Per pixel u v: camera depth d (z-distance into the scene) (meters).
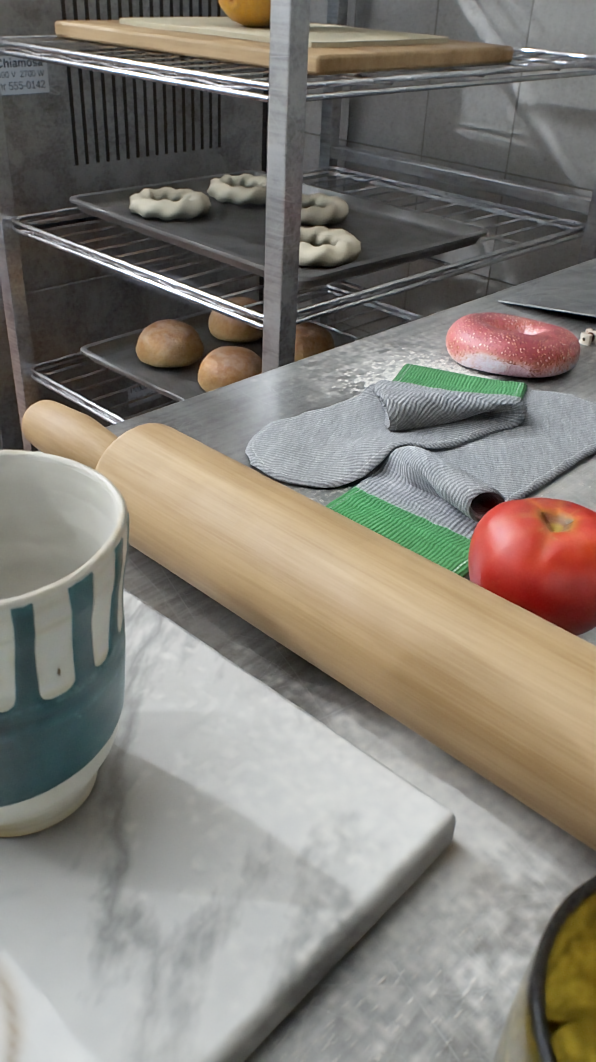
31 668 0.220
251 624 0.367
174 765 0.295
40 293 1.319
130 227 1.023
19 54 0.921
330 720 0.337
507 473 0.499
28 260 1.283
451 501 0.440
